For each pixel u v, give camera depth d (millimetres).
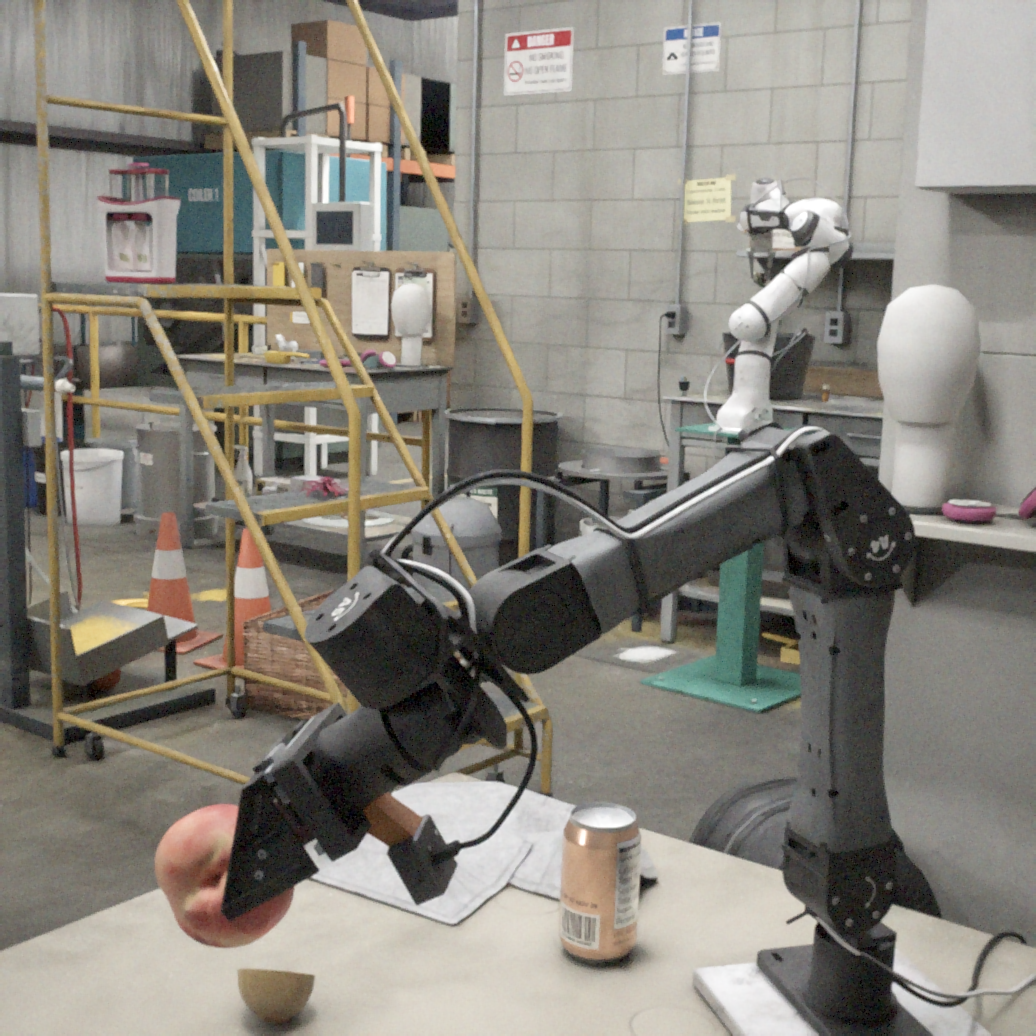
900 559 978
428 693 879
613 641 5161
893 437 2470
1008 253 2313
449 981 1145
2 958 1161
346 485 3653
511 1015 1095
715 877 1359
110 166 11116
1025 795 2398
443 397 6255
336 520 6256
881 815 1026
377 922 1245
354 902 1284
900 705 2519
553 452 5880
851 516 955
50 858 3140
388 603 850
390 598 850
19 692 4023
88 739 3754
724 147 5490
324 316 6690
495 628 888
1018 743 2396
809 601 1000
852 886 1028
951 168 2203
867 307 5207
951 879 2497
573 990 1136
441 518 3651
